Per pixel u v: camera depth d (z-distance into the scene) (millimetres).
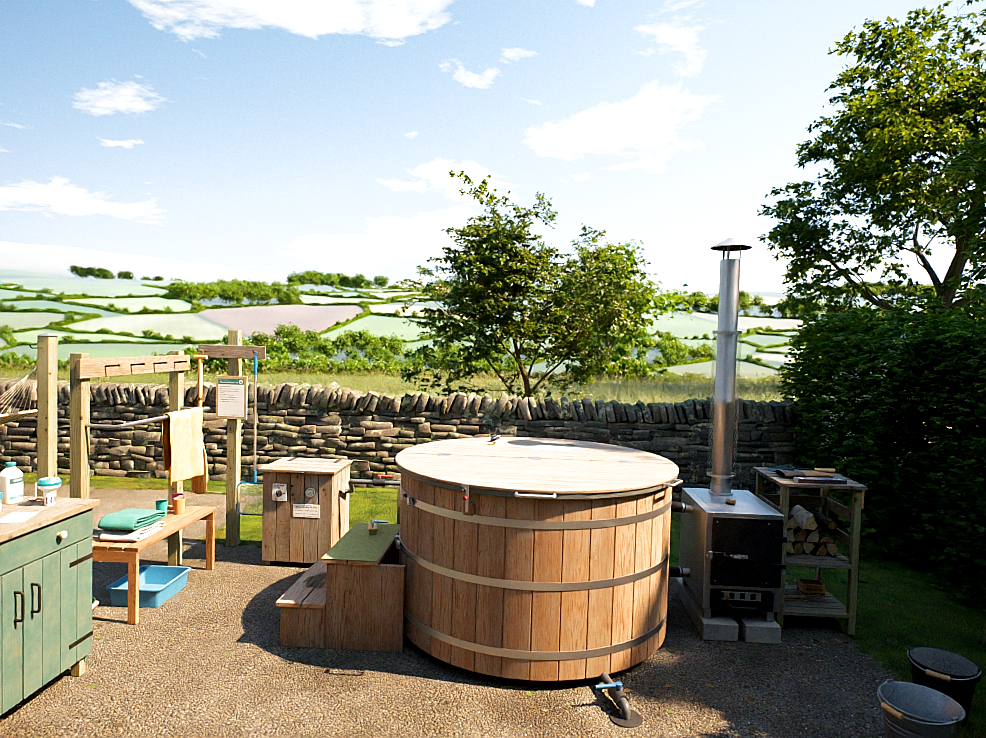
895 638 3787
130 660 3289
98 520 5680
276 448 7318
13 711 2825
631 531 3209
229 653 3384
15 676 2687
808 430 6359
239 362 5059
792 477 3991
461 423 7238
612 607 3172
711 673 3326
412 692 3067
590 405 7137
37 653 2805
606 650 3163
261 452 7323
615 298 9973
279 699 2977
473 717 2878
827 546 3950
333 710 2901
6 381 7597
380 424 7257
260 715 2848
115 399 7449
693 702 3051
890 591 4527
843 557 3949
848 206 23154
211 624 3721
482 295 10424
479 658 3152
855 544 3799
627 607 3220
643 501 3254
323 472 4594
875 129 18913
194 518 4281
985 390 4425
